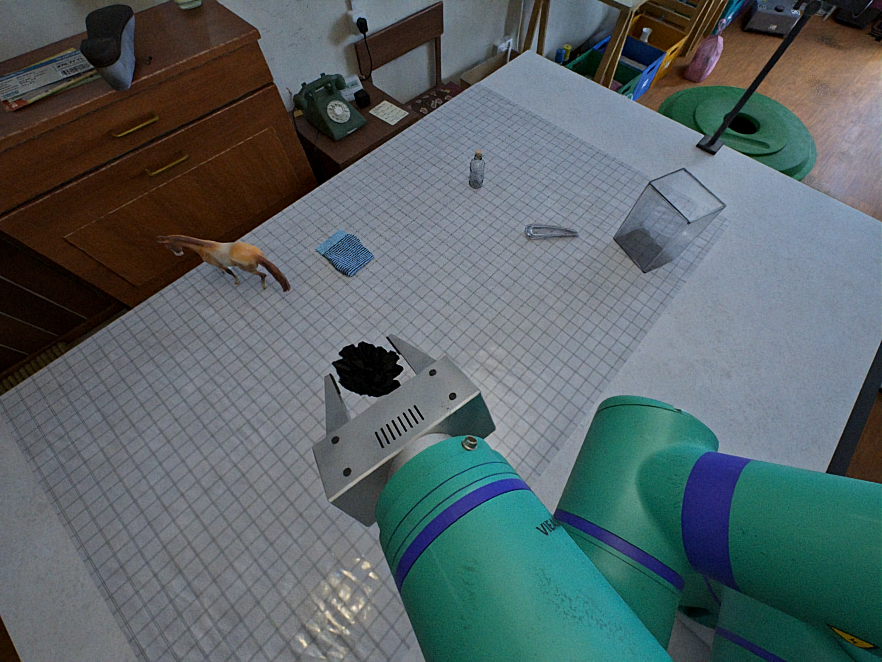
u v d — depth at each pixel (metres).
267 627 0.540
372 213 0.900
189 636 0.534
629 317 0.781
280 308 0.779
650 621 0.222
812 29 2.988
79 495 0.614
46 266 1.181
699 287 0.819
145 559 0.576
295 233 0.869
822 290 0.820
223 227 1.241
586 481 0.278
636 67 2.462
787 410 0.697
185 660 0.522
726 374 0.728
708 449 0.263
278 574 0.569
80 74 0.827
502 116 1.074
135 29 0.932
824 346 0.758
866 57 2.815
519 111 1.085
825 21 3.048
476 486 0.191
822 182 2.202
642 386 0.714
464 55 1.923
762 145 1.221
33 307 1.228
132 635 0.534
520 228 0.886
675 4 2.722
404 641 0.535
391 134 1.400
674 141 1.037
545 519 0.186
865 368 0.738
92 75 0.842
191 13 0.970
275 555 0.581
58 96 0.807
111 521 0.598
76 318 1.351
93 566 0.571
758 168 0.992
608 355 0.741
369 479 0.239
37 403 0.682
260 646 0.531
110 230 1.001
